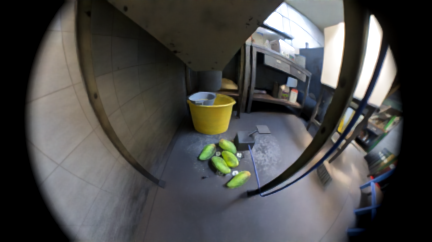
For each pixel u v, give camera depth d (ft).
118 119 0.571
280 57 1.929
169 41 0.536
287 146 1.812
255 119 3.067
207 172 1.478
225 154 1.706
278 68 2.229
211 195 1.048
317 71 1.466
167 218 0.473
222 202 0.916
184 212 0.677
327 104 1.612
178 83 2.431
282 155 1.601
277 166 1.377
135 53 0.573
